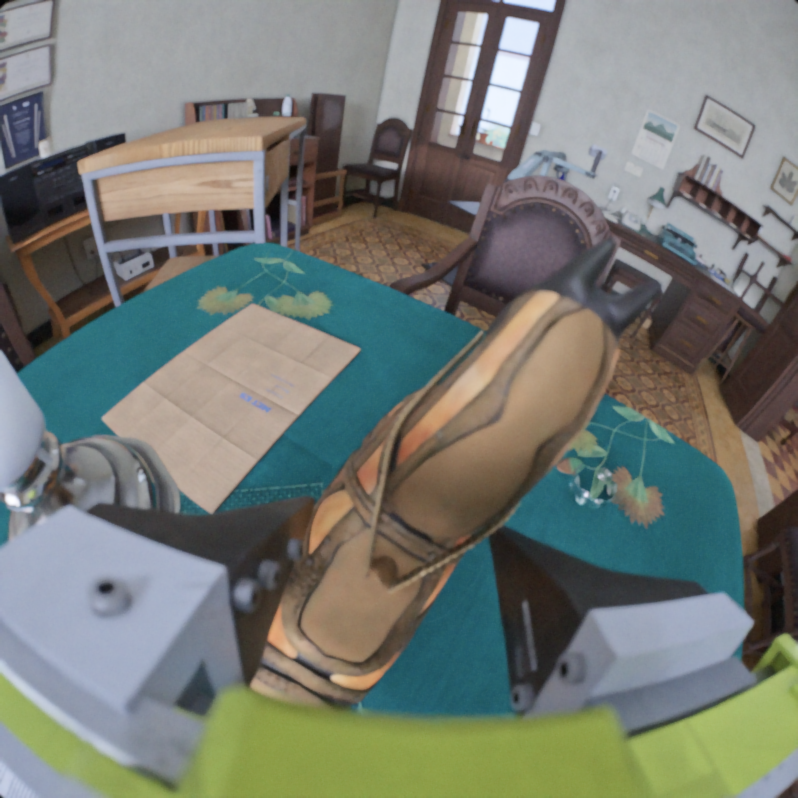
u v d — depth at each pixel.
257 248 0.681
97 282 1.440
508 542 0.091
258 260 0.644
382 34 2.103
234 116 1.601
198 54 1.165
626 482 0.407
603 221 0.792
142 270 1.538
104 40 0.670
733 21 0.712
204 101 1.416
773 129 1.119
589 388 0.064
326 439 0.380
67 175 0.860
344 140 2.704
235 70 1.438
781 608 0.835
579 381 0.064
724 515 0.382
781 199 1.409
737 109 1.232
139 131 1.225
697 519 0.376
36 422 0.066
